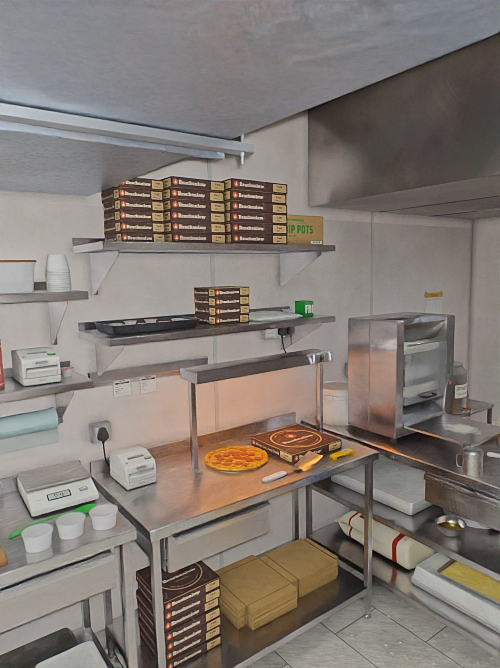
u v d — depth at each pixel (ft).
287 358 7.880
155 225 6.576
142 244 6.215
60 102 3.106
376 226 10.542
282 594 7.540
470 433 7.762
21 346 6.587
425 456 7.621
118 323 6.758
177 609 6.504
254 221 7.267
